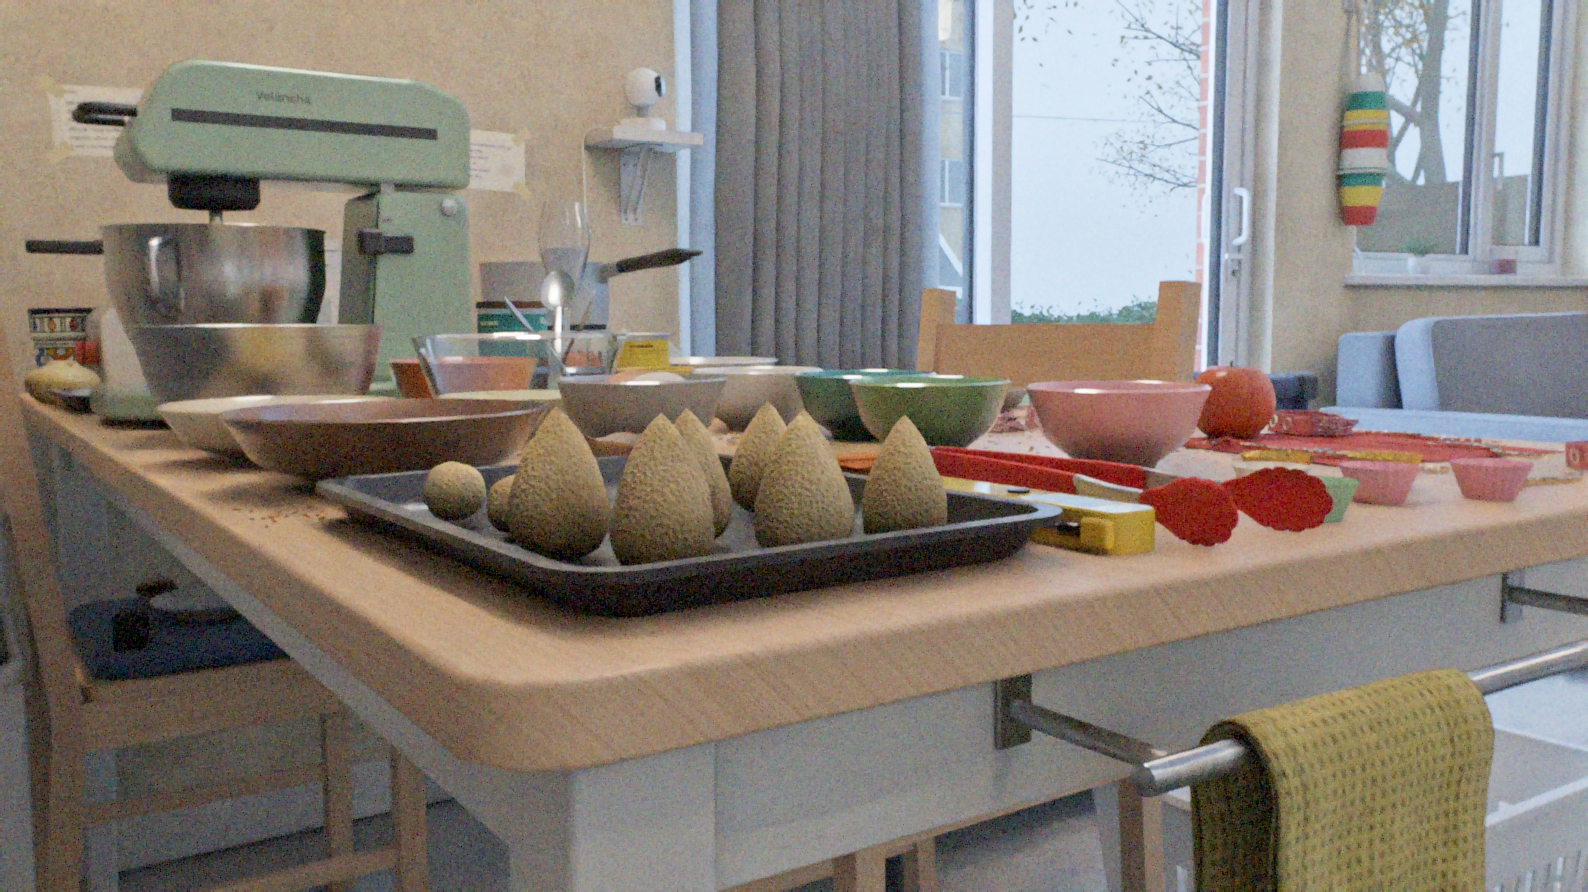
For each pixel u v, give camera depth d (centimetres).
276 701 154.7
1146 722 58.5
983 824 220.2
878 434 93.4
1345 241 367.8
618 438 82.5
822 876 159.3
